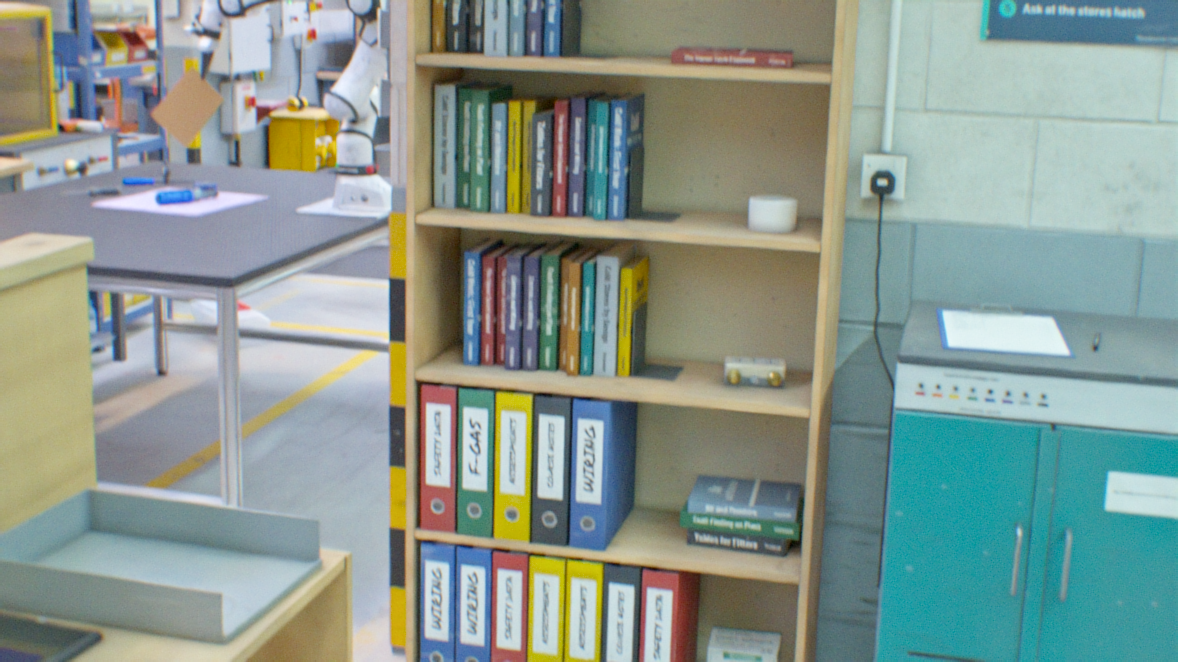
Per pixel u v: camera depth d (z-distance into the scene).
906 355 2.790
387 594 4.124
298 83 9.159
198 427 5.489
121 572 2.010
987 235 3.230
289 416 5.647
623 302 3.251
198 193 5.036
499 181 3.234
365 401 5.860
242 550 2.087
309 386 6.034
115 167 6.125
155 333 6.093
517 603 3.347
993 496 2.806
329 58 9.558
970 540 2.834
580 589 3.303
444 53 3.210
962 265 3.256
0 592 1.892
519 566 3.326
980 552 2.835
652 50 3.306
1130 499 2.748
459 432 3.293
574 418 3.223
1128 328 3.031
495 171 3.232
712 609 3.551
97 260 4.123
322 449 5.290
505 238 3.477
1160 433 2.809
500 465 3.286
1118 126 3.122
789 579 3.183
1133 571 2.775
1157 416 2.710
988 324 3.010
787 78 2.964
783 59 3.049
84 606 1.862
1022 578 2.826
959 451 2.804
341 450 5.285
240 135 8.357
